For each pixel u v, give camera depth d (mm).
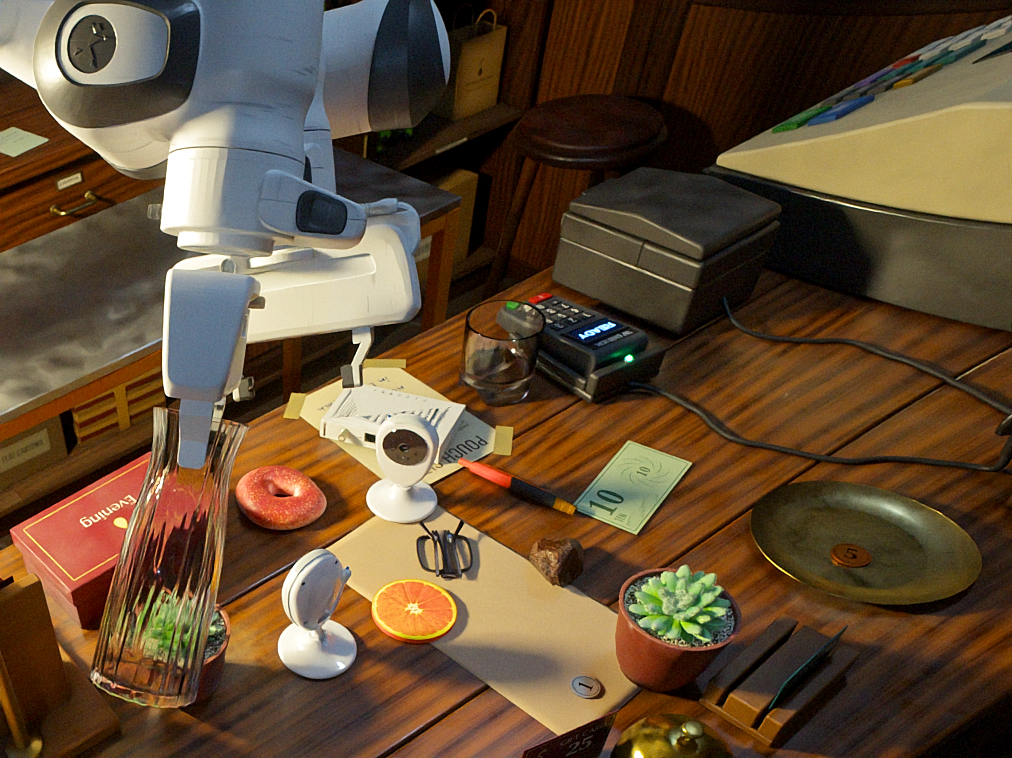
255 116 570
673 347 1125
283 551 976
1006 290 1039
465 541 949
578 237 1182
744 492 946
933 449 952
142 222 1513
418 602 895
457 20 2631
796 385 1047
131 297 1355
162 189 1587
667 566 899
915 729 747
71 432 2495
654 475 977
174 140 598
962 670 778
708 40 2164
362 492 1022
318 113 704
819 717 763
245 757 809
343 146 2261
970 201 1034
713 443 1001
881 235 1094
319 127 703
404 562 942
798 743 750
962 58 1172
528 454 1028
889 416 998
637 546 916
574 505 963
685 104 2263
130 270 1410
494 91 2594
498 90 2622
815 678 755
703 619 734
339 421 1072
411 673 847
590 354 1053
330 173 719
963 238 1044
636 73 2326
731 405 1039
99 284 1394
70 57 579
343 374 761
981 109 1005
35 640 783
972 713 752
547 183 2684
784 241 1177
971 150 1019
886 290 1113
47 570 920
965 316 1070
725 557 891
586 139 2102
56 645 801
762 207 1091
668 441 1013
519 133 2226
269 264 736
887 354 1055
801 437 989
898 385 1025
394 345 2784
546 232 2763
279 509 986
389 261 714
